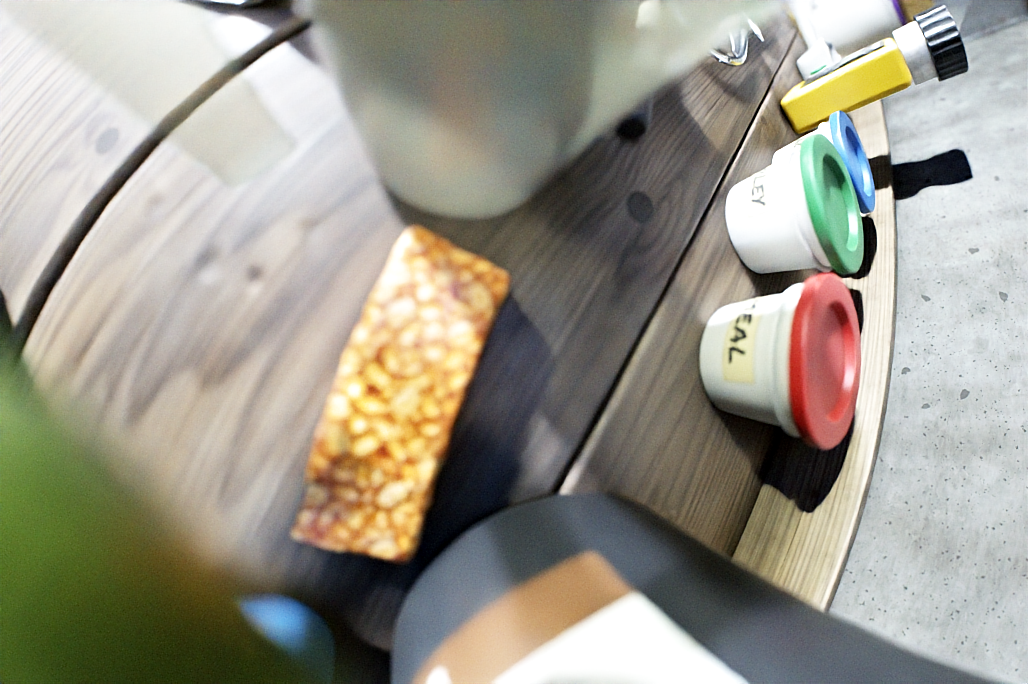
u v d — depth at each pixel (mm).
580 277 148
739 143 240
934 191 266
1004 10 227
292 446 78
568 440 141
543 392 135
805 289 139
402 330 93
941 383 183
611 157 161
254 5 57
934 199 262
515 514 111
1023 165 183
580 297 148
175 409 54
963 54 149
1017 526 99
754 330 158
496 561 86
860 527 174
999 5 227
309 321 85
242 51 59
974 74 275
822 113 272
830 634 51
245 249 71
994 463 128
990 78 248
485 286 110
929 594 116
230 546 58
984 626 83
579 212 149
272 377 76
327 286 89
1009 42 232
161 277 52
